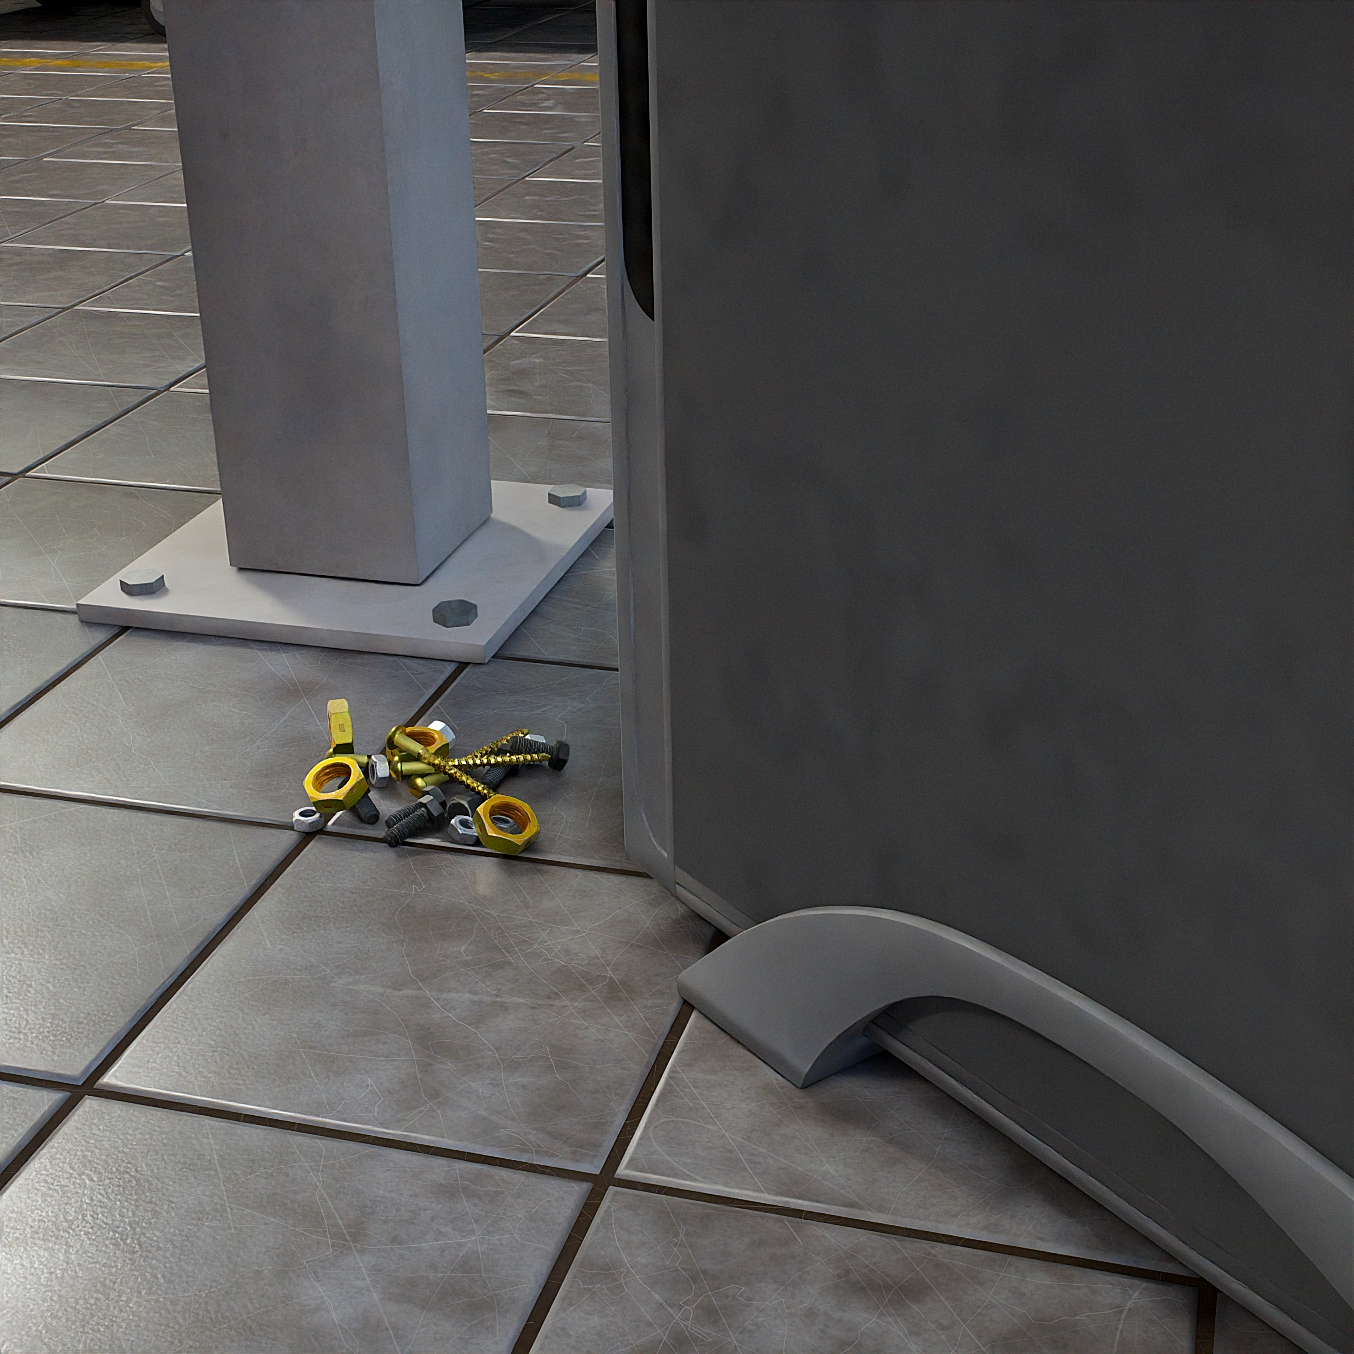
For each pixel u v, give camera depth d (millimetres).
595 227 1974
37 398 1502
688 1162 692
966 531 607
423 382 1096
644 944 816
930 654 637
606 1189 683
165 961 811
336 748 957
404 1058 750
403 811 903
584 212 2036
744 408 684
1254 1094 569
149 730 1000
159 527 1254
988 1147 696
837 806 700
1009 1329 618
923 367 604
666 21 663
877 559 646
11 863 884
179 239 1962
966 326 584
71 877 872
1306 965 541
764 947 739
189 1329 625
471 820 895
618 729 991
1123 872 590
